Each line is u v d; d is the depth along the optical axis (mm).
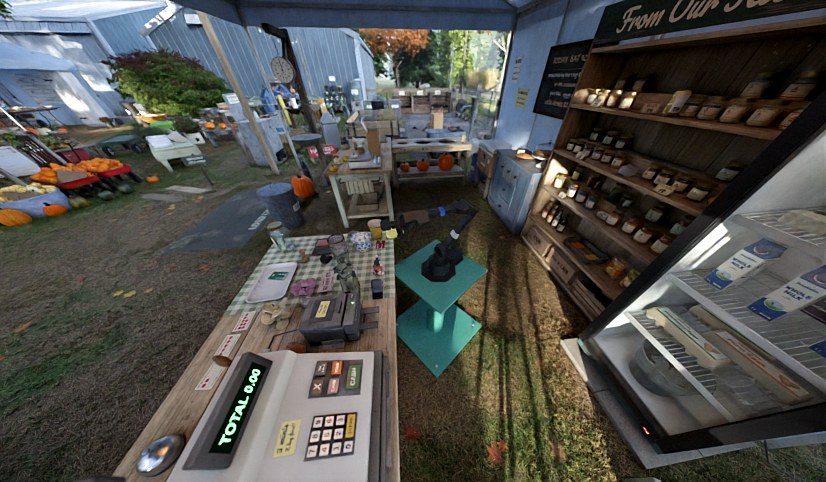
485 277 2062
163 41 9203
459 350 1506
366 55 13663
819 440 943
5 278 2078
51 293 1933
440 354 1484
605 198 1676
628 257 1624
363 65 11533
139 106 8343
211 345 791
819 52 838
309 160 4981
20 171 4156
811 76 811
